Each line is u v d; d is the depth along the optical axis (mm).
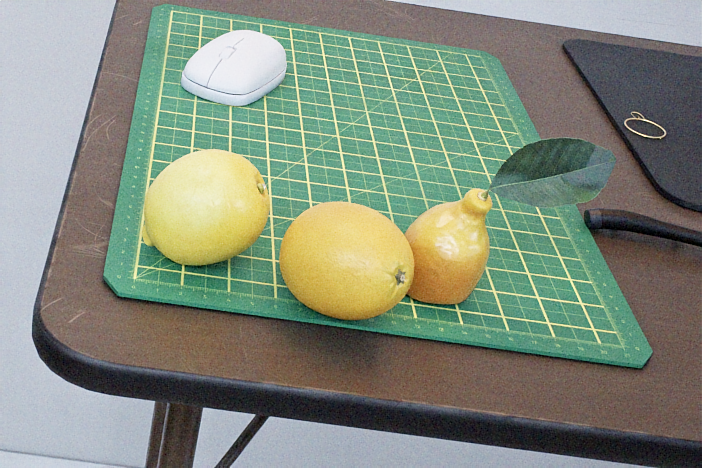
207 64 856
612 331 656
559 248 733
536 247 730
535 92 967
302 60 951
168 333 600
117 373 571
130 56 911
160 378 572
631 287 709
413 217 741
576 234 753
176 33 963
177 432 809
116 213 691
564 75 1012
